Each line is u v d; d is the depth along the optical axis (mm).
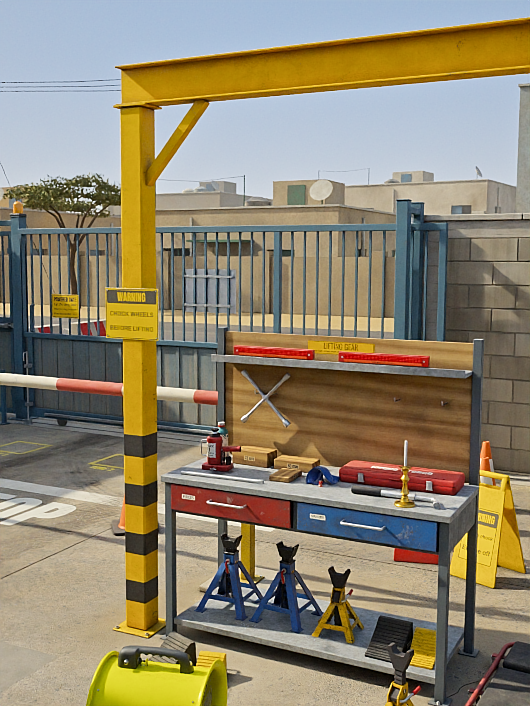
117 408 8805
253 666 3782
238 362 4161
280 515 3700
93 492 6576
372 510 3500
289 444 4238
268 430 4284
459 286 7340
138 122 3860
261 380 4276
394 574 4899
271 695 3532
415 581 4794
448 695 3540
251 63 3642
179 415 8460
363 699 3504
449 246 7345
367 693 3553
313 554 5223
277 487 3765
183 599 4521
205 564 5041
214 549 5302
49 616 4297
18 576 4833
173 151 3859
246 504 3772
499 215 7112
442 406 3869
